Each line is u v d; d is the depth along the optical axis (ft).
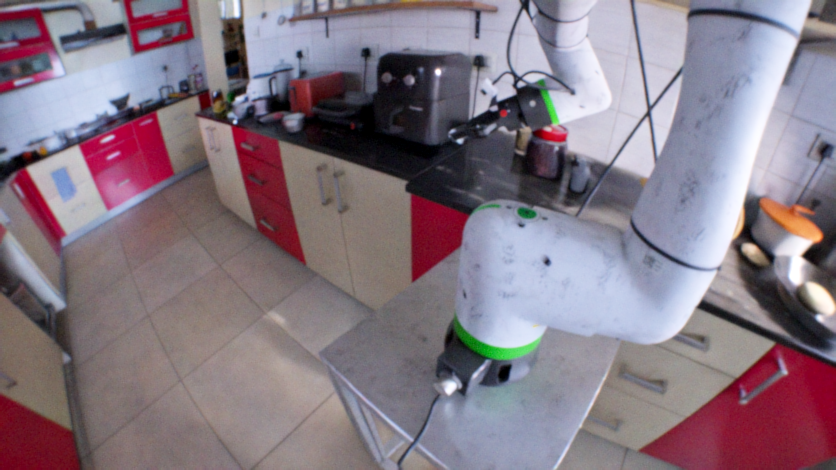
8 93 4.267
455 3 2.882
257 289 5.436
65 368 3.224
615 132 3.204
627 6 2.379
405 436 1.231
